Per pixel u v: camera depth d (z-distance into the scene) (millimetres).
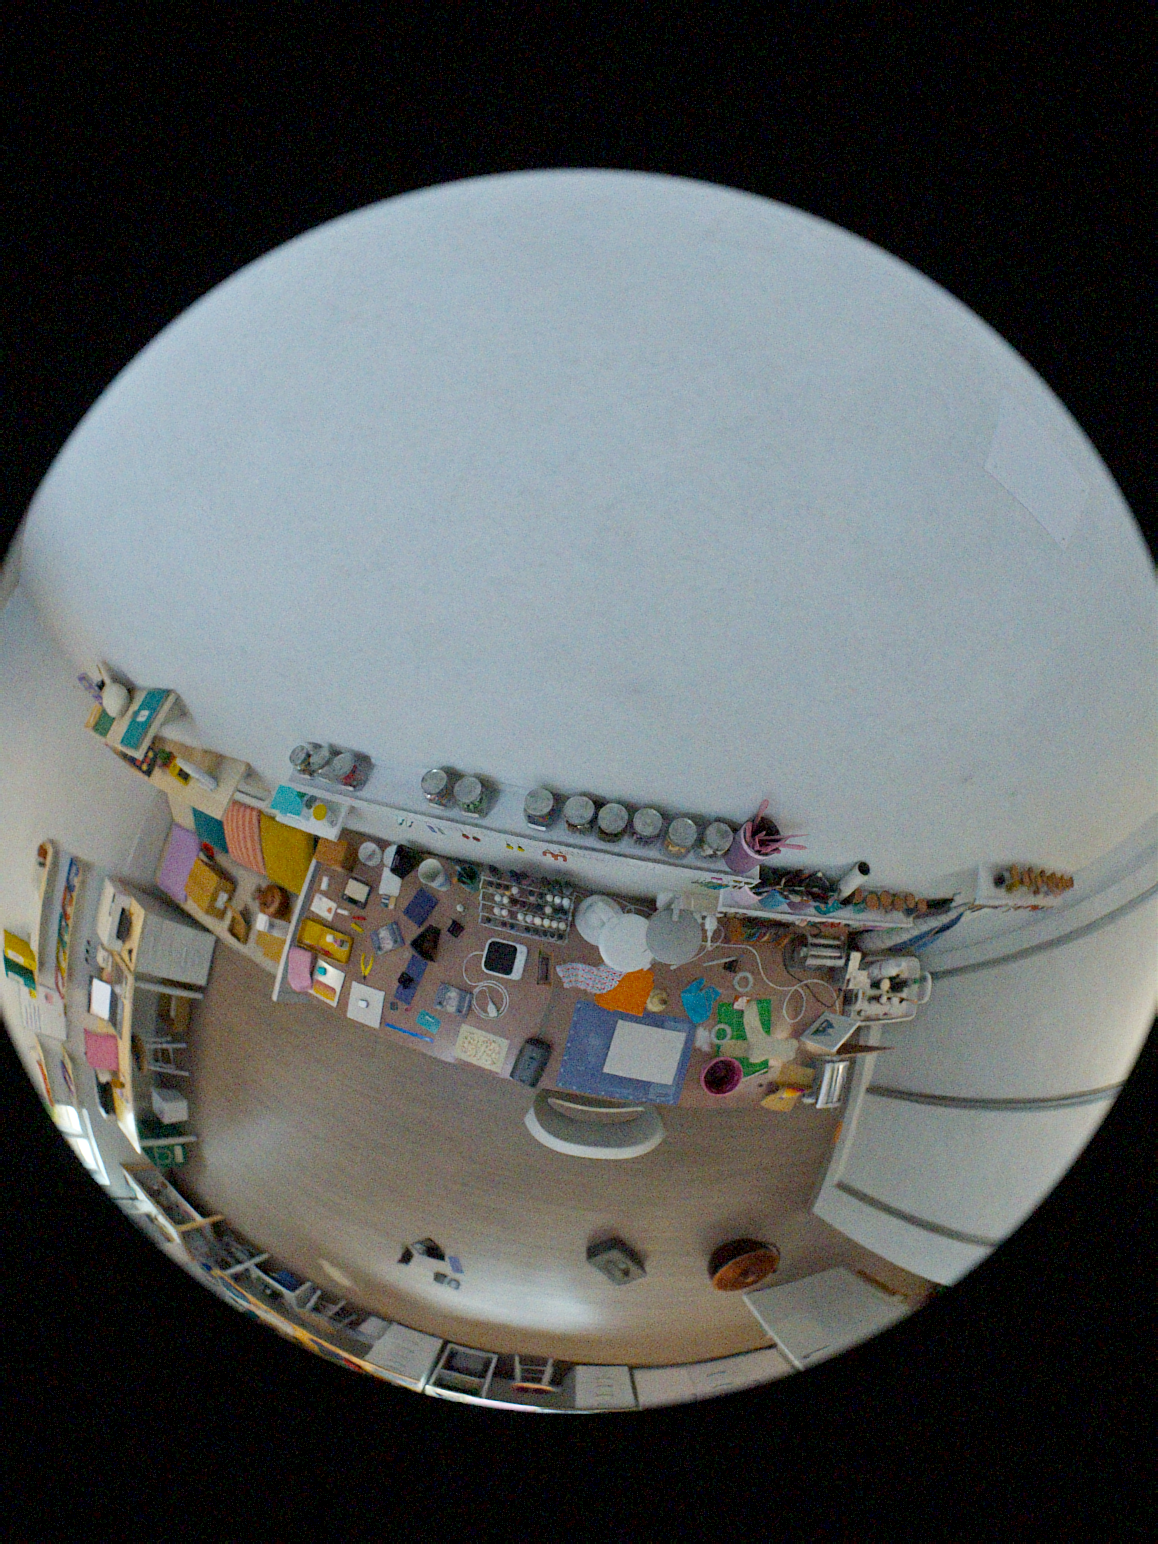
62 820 754
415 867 1441
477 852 1314
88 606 336
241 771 1065
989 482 104
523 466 247
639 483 247
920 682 323
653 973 1272
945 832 570
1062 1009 366
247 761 1085
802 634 336
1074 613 119
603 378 169
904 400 96
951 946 1156
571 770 684
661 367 152
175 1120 910
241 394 120
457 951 1304
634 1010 1197
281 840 1524
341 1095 1512
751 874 725
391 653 490
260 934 1528
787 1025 1153
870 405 118
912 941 1156
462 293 95
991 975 860
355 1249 871
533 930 1275
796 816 657
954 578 204
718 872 729
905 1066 1162
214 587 374
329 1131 1372
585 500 270
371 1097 1535
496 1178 1353
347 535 317
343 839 1494
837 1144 1262
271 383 126
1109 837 297
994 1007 765
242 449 186
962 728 347
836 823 646
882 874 816
